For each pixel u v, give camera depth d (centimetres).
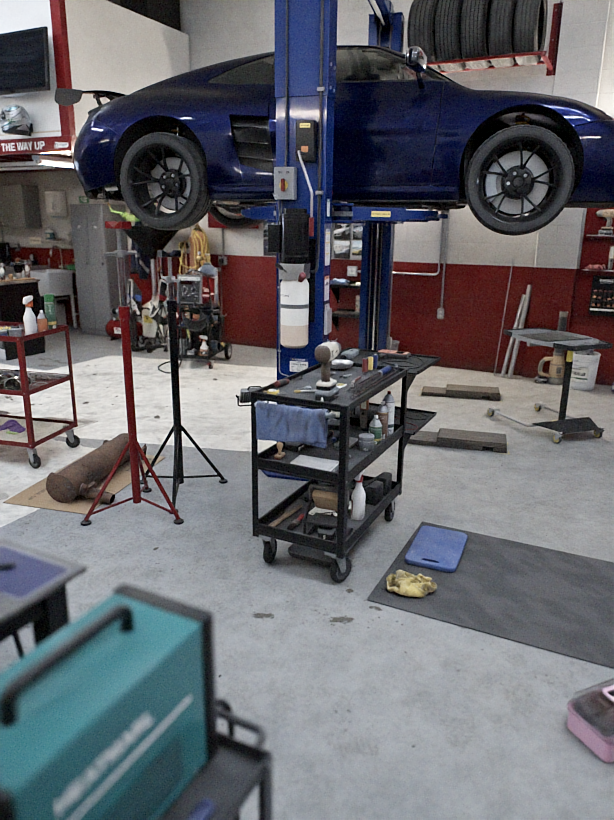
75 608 272.1
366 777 190.9
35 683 94.0
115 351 805.5
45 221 963.4
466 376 695.9
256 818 177.3
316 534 298.3
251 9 737.9
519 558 316.2
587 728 201.7
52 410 553.6
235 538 333.9
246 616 268.0
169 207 494.6
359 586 291.2
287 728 209.0
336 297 772.0
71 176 919.3
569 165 398.5
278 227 369.0
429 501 381.3
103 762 90.5
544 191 423.1
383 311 682.3
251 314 839.4
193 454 453.3
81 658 99.4
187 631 106.4
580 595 285.1
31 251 992.0
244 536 336.1
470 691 226.6
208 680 112.4
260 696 222.9
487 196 430.0
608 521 358.3
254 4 734.9
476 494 392.0
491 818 178.2
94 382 650.7
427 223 707.3
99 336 907.8
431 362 349.8
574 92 608.6
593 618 268.6
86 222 869.1
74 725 86.2
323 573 301.6
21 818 77.9
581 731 204.3
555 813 179.9
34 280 764.3
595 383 669.5
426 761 196.8
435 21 591.8
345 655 244.6
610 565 310.7
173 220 472.4
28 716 87.7
